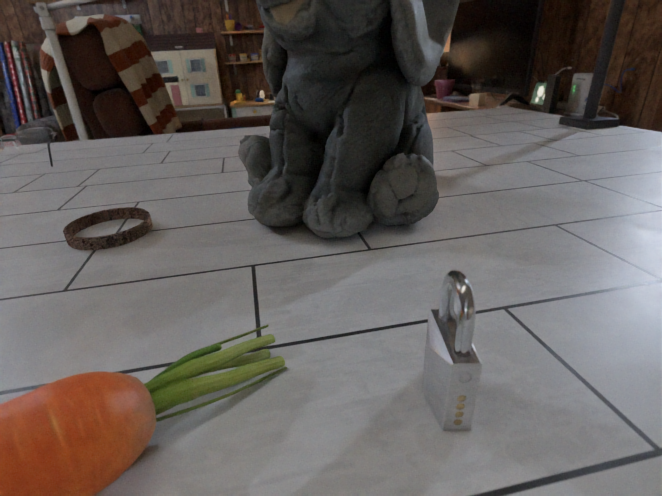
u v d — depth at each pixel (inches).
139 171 19.57
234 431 5.55
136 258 10.70
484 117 29.89
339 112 10.68
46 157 23.84
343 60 10.25
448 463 4.97
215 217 13.25
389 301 8.28
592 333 7.07
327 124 11.19
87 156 23.54
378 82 10.42
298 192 11.50
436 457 5.05
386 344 7.06
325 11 9.02
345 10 9.00
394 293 8.54
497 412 5.63
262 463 5.09
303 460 5.10
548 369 6.33
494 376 6.25
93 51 52.39
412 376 6.33
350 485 4.77
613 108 77.68
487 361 6.56
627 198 13.06
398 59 9.77
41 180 18.86
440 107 108.45
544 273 9.01
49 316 8.36
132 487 4.88
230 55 142.69
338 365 6.63
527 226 11.40
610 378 6.10
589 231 10.91
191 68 135.16
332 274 9.42
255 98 147.65
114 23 58.16
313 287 8.92
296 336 7.38
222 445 5.35
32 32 132.94
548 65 92.77
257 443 5.35
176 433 5.56
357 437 5.37
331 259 10.12
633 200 12.87
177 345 7.30
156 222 13.09
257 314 8.08
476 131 24.95
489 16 95.77
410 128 11.65
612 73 76.96
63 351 7.30
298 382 6.33
